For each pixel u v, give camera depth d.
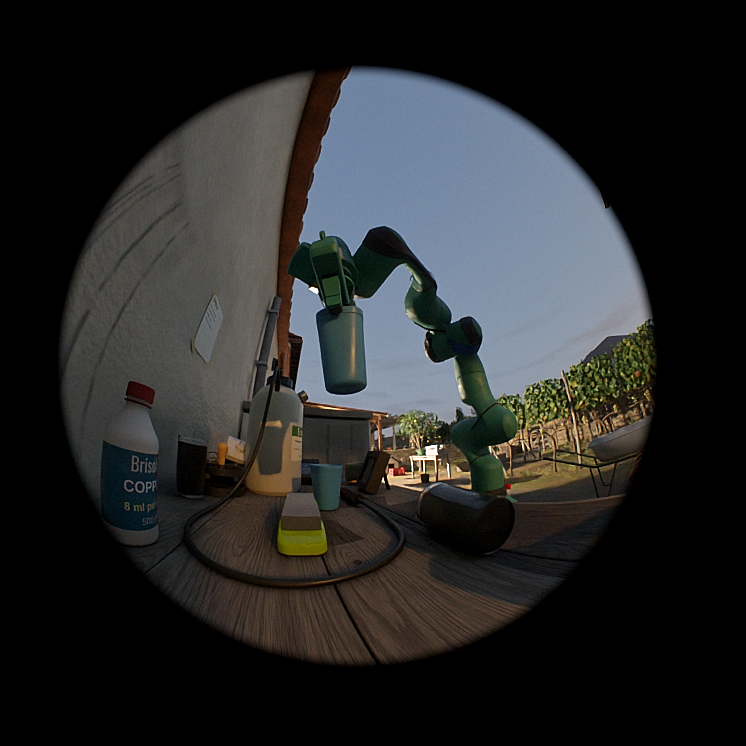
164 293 0.284
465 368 0.614
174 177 0.164
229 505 0.285
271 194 0.791
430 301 0.513
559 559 0.059
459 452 9.620
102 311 0.128
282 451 0.482
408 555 0.155
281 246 1.524
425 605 0.072
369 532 0.233
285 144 0.607
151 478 0.112
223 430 0.785
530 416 3.045
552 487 1.677
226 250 0.543
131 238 0.142
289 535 0.172
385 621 0.061
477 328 0.550
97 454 0.112
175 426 0.378
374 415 9.255
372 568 0.128
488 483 0.454
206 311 0.513
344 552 0.172
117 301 0.156
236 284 0.743
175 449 0.366
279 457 0.471
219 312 0.621
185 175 0.188
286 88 0.245
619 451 0.689
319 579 0.106
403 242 0.360
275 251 1.403
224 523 0.199
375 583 0.109
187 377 0.447
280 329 2.718
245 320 1.012
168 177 0.150
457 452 9.586
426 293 0.492
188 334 0.428
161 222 0.197
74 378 0.085
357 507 0.372
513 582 0.064
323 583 0.103
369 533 0.229
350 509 0.357
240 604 0.060
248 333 1.129
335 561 0.150
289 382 0.620
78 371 0.093
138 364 0.235
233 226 0.527
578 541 0.062
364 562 0.148
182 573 0.065
